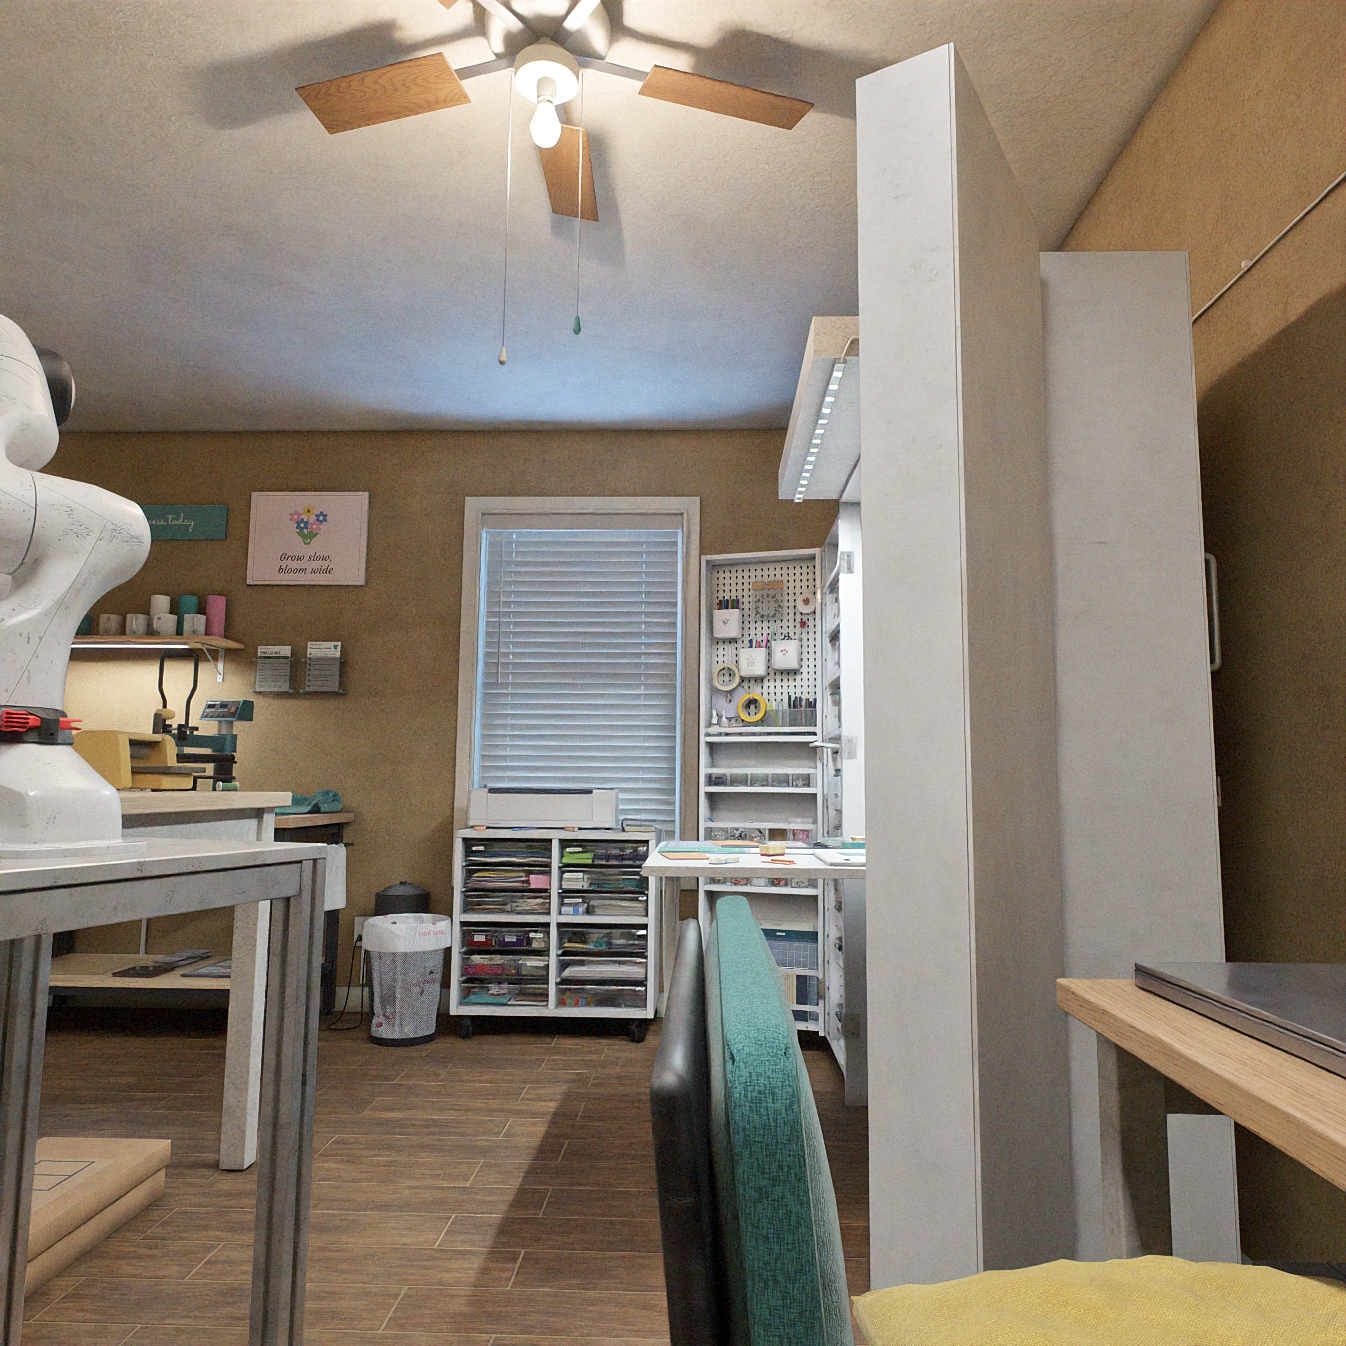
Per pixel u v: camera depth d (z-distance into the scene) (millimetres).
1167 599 1509
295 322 3249
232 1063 2366
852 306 3104
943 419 1094
